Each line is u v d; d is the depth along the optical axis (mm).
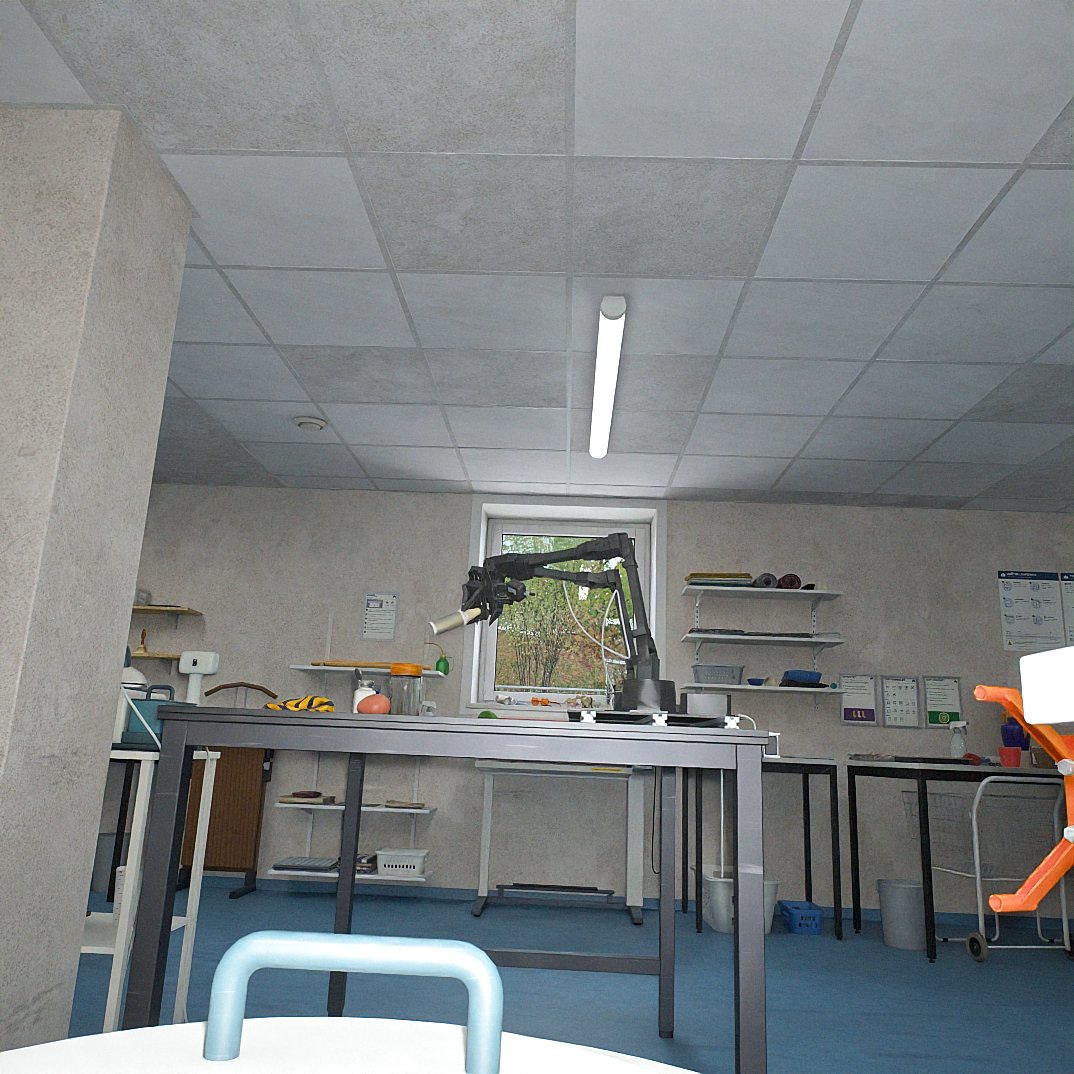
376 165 2447
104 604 2272
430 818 5124
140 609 5277
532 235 2748
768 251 2779
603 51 2014
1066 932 4100
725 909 4410
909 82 2067
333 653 5367
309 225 2746
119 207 2280
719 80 2086
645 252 2814
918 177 2399
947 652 5259
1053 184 2404
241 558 5525
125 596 2378
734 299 3079
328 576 5481
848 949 4140
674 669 5284
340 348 3592
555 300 3139
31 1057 297
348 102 2210
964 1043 2804
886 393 3805
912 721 5170
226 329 3473
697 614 5343
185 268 3032
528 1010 2955
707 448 4580
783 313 3161
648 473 5030
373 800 5158
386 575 5472
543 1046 331
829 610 5339
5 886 1907
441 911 4647
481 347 3534
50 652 2043
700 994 3246
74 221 2195
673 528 5487
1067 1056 2720
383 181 2515
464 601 2144
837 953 4043
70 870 2157
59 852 2107
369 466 5123
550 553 2243
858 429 4229
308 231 2779
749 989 1481
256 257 2943
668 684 2054
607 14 1913
